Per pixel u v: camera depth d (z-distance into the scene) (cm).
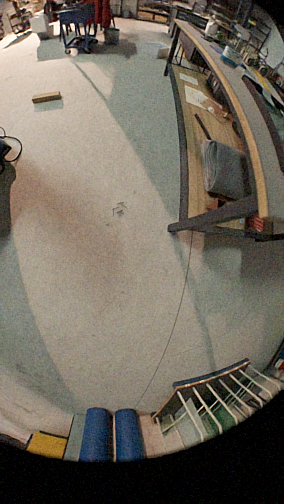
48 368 83.0
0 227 110.3
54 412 61.7
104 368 83.7
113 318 94.8
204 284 97.2
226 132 100.4
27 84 147.6
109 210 111.2
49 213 111.8
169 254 103.6
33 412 57.7
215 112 104.7
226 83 35.3
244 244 101.7
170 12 166.9
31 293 99.4
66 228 109.3
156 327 91.7
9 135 129.1
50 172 118.6
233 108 38.6
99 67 149.8
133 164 118.3
